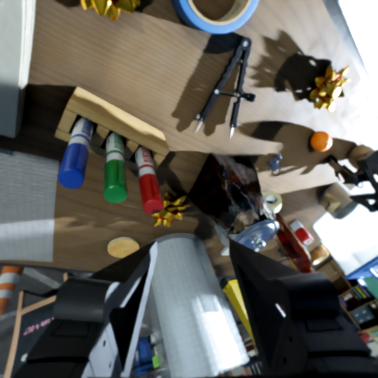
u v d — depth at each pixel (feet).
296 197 1.862
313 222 2.382
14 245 1.244
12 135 0.729
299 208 2.022
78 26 0.662
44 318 5.059
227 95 1.025
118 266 0.322
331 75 1.005
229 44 0.859
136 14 0.692
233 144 1.243
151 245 0.424
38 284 5.670
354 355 0.170
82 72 0.765
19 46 0.573
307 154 1.510
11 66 0.597
